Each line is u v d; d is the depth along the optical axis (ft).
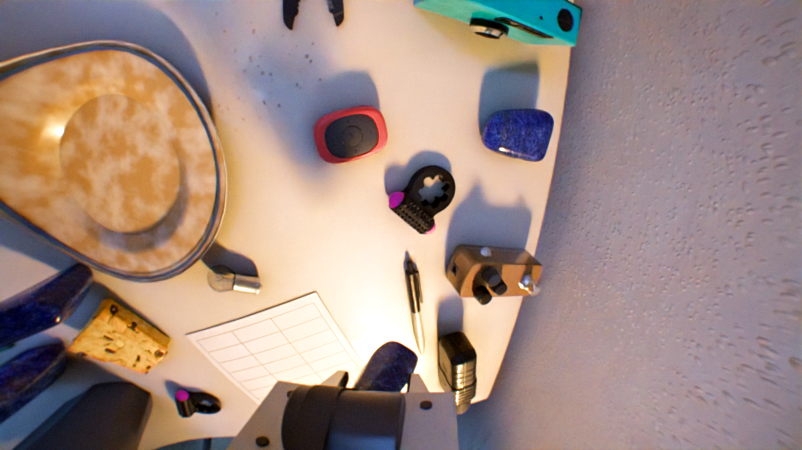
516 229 1.095
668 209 0.730
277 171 0.798
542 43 0.803
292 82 0.745
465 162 0.950
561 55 0.940
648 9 0.723
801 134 0.426
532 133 0.869
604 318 0.932
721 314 0.530
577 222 1.089
